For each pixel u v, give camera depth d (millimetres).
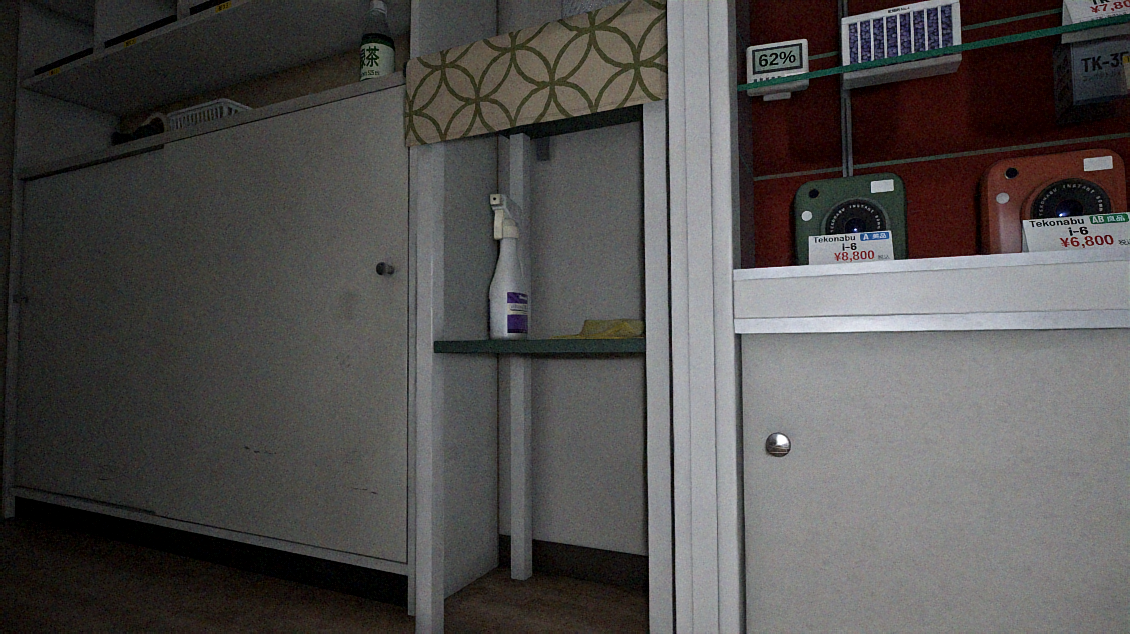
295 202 1118
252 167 1173
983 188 610
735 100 608
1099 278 452
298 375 1098
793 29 961
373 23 1289
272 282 1137
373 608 997
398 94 1021
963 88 858
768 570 570
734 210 586
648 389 740
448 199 1070
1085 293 455
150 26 1368
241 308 1172
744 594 584
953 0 579
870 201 633
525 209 1148
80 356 1438
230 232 1194
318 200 1093
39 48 1624
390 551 992
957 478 508
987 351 502
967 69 857
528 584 1094
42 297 1523
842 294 527
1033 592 482
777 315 550
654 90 727
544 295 1173
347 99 1071
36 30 1619
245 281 1169
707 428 570
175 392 1250
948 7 583
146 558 1238
